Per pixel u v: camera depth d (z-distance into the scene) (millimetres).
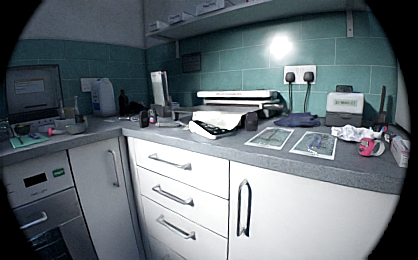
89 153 645
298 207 385
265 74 931
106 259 729
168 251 757
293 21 795
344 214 329
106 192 714
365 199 301
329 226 350
